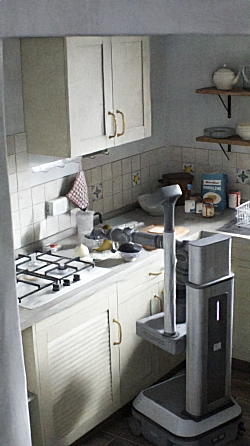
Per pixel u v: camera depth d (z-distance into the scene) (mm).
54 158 3904
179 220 4317
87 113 3601
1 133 1803
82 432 3469
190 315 3242
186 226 4194
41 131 3606
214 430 3398
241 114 4456
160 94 4674
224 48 4410
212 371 3333
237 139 4332
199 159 4707
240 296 4112
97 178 4232
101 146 3722
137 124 3977
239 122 4478
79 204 4022
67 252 3799
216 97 4529
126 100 3859
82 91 3542
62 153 3559
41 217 3870
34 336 3071
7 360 1936
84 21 1410
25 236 3786
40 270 3528
